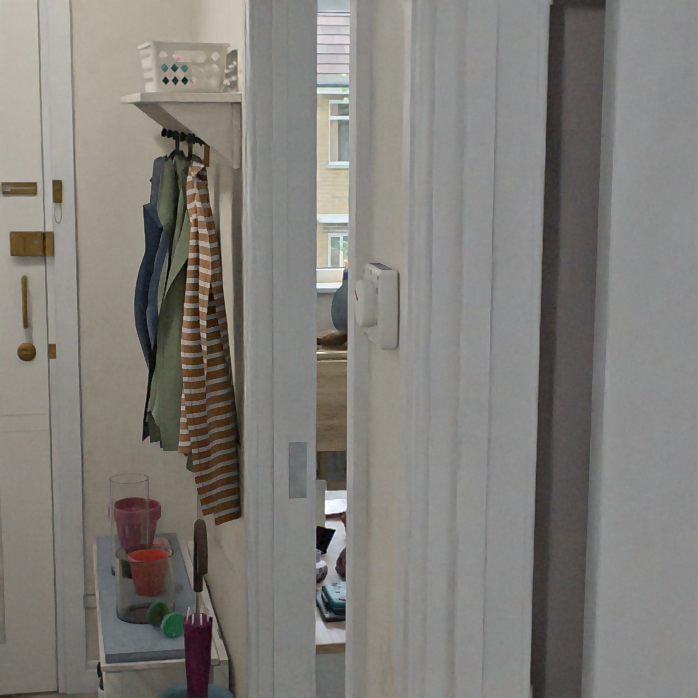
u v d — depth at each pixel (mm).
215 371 2921
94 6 3795
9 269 3867
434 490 1408
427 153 1357
